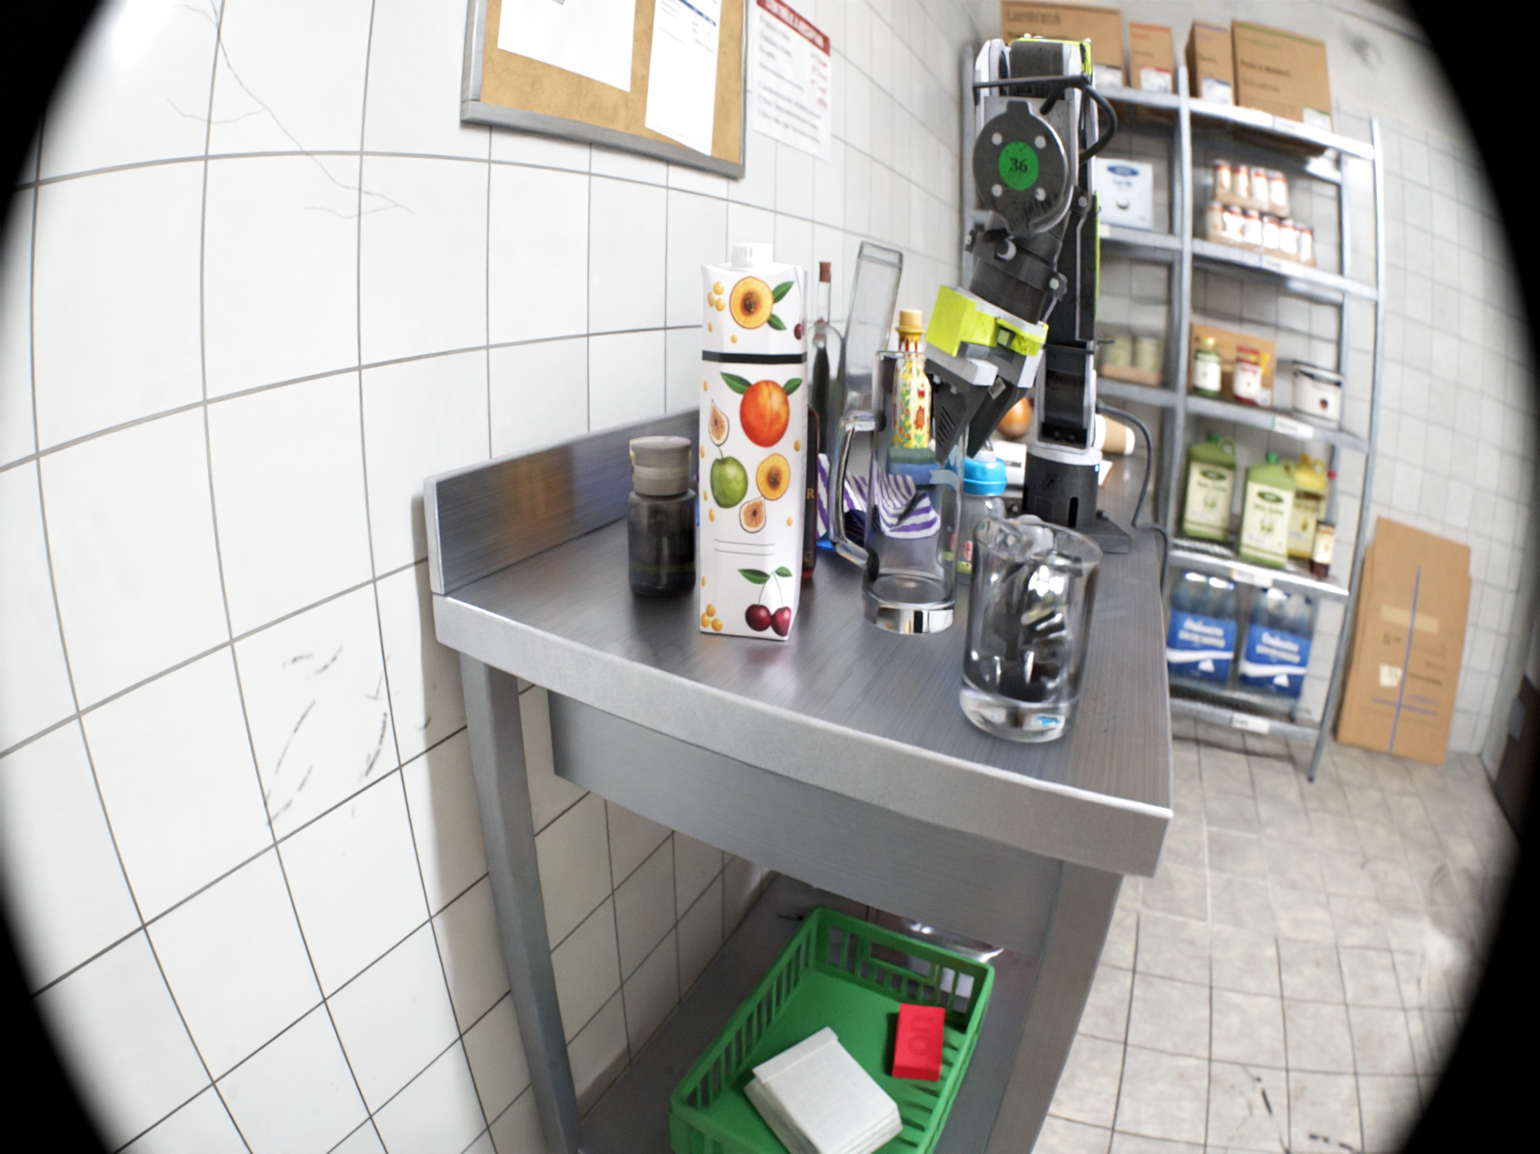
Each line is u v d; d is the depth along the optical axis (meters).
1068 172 0.399
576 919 0.894
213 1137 0.402
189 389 0.393
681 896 1.138
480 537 0.644
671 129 0.838
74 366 0.299
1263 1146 0.869
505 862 0.667
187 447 0.398
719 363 0.510
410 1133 0.635
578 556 0.714
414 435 0.598
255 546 0.465
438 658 0.655
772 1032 0.999
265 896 0.484
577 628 0.562
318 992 0.533
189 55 0.322
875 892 0.533
